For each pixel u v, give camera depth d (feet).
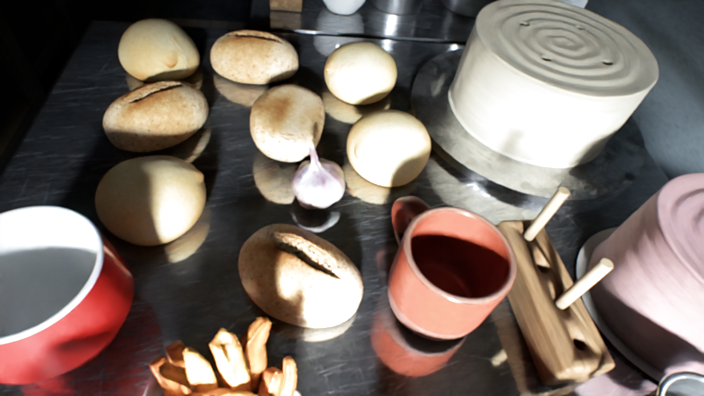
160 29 1.719
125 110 1.449
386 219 1.459
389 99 1.878
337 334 1.188
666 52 2.129
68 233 1.029
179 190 1.259
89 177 1.437
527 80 1.442
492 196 1.578
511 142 1.616
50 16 6.347
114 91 1.719
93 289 0.884
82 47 1.876
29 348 0.828
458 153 1.644
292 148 1.420
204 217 1.385
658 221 1.123
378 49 1.804
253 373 0.879
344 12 2.273
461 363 1.174
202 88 1.789
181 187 1.266
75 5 7.517
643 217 1.199
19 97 5.960
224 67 1.778
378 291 1.284
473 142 1.694
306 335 1.177
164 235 1.251
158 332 1.140
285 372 0.897
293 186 1.398
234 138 1.625
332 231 1.404
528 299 1.202
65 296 1.124
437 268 1.332
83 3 7.591
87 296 0.871
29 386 1.028
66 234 1.032
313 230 1.398
